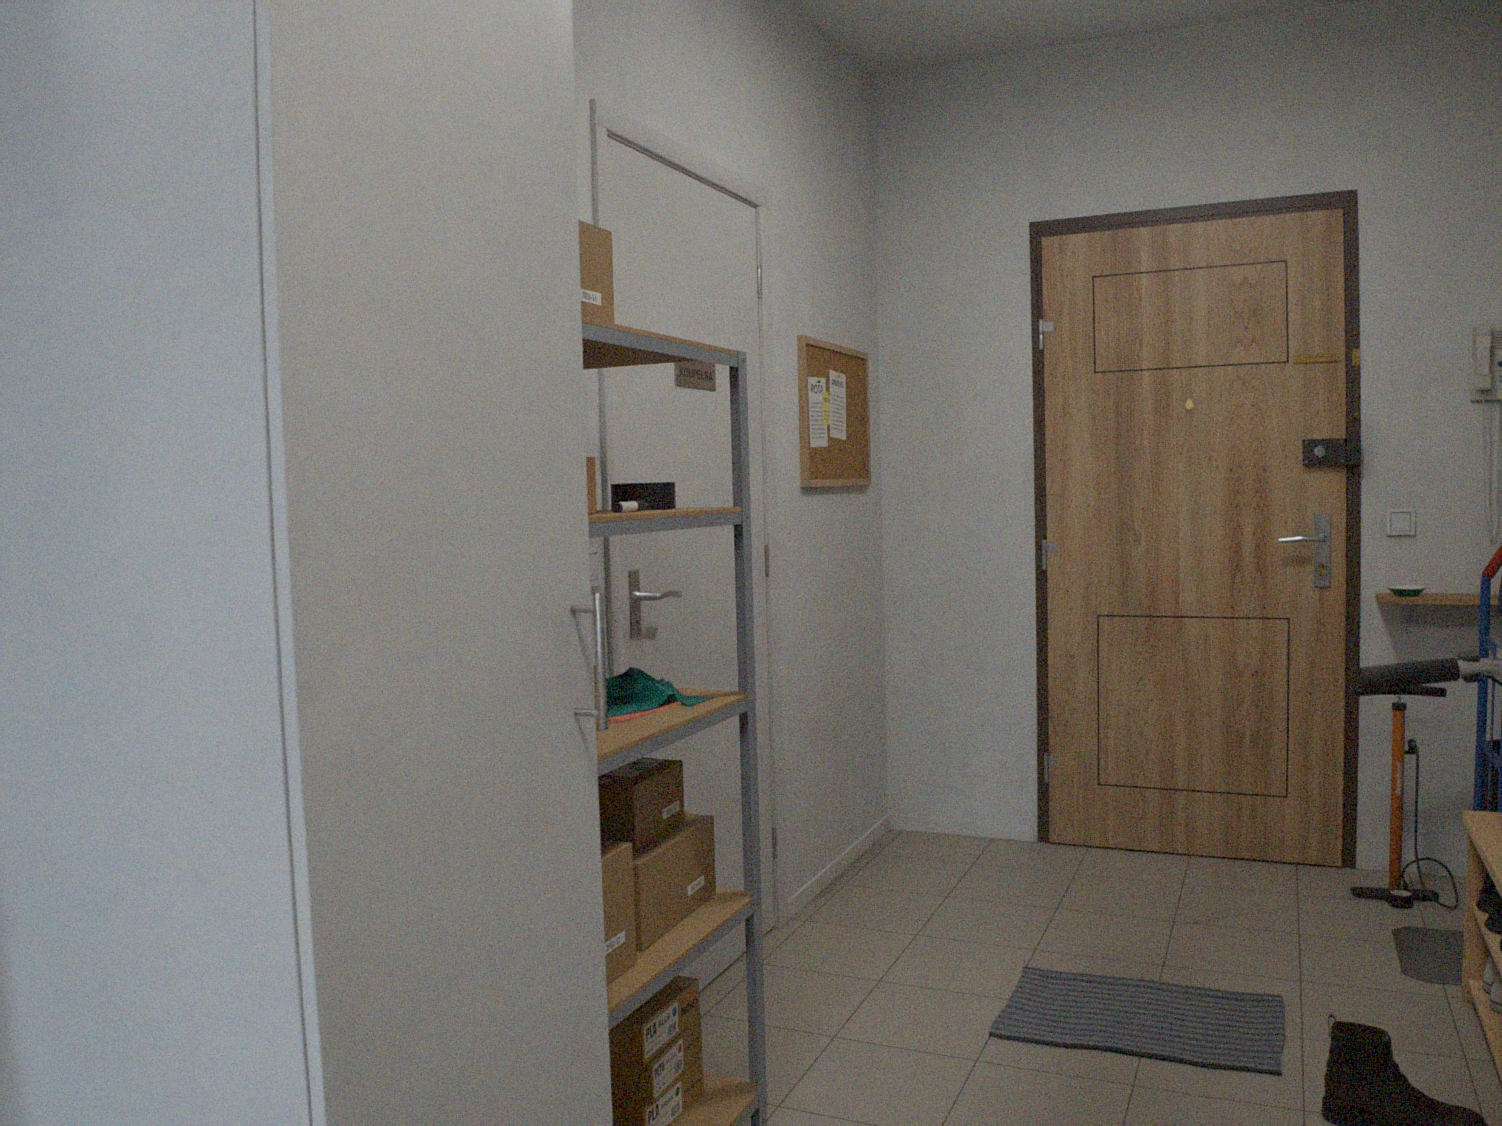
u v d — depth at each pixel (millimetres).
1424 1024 2590
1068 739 3998
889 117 4127
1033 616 4040
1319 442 3586
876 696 4181
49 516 1162
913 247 4125
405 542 1170
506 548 1323
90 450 1129
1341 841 3660
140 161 1076
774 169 3346
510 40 1324
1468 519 3471
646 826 2026
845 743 3887
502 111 1312
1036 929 3279
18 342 1166
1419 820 3579
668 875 2016
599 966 1501
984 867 3830
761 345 3260
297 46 1031
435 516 1212
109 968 1173
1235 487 3724
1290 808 3717
